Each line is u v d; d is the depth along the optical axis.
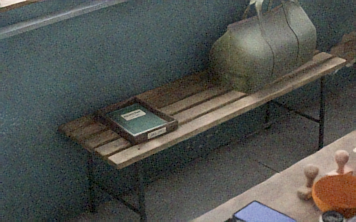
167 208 3.056
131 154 2.581
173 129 2.727
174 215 3.009
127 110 2.842
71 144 2.887
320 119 3.319
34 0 2.556
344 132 3.570
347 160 1.494
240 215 1.405
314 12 3.633
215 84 3.085
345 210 1.343
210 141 3.431
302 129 3.617
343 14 3.808
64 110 2.807
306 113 3.767
